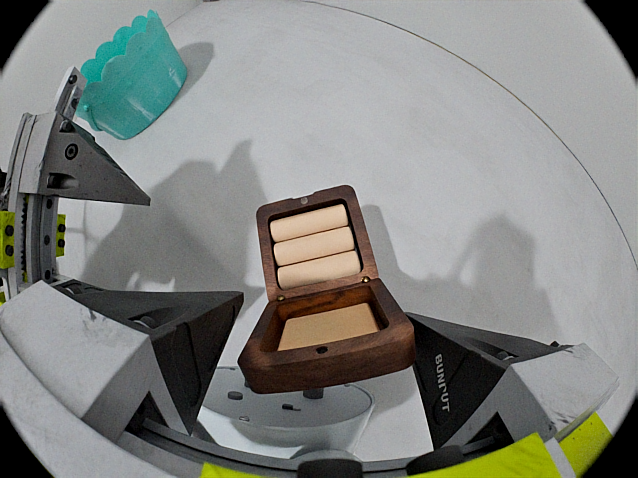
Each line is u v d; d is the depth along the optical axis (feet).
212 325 0.206
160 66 0.697
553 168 0.620
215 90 0.852
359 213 0.447
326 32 0.874
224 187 0.734
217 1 1.177
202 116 0.823
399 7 0.729
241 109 0.802
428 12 0.661
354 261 0.430
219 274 0.675
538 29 0.346
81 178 0.239
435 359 0.206
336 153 0.715
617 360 0.354
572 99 0.444
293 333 0.342
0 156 0.509
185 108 0.852
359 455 0.511
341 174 0.698
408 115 0.722
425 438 0.500
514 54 0.537
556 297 0.528
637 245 0.394
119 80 0.562
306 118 0.757
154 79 0.708
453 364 0.174
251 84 0.831
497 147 0.664
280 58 0.853
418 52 0.795
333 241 0.446
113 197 0.280
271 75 0.830
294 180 0.710
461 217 0.632
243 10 1.046
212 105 0.830
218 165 0.756
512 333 0.536
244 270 0.669
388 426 0.527
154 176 0.789
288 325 0.371
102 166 0.261
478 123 0.691
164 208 0.749
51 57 0.524
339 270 0.431
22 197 0.175
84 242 0.786
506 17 0.417
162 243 0.721
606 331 0.427
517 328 0.536
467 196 0.642
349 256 0.436
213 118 0.811
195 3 1.198
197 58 0.947
